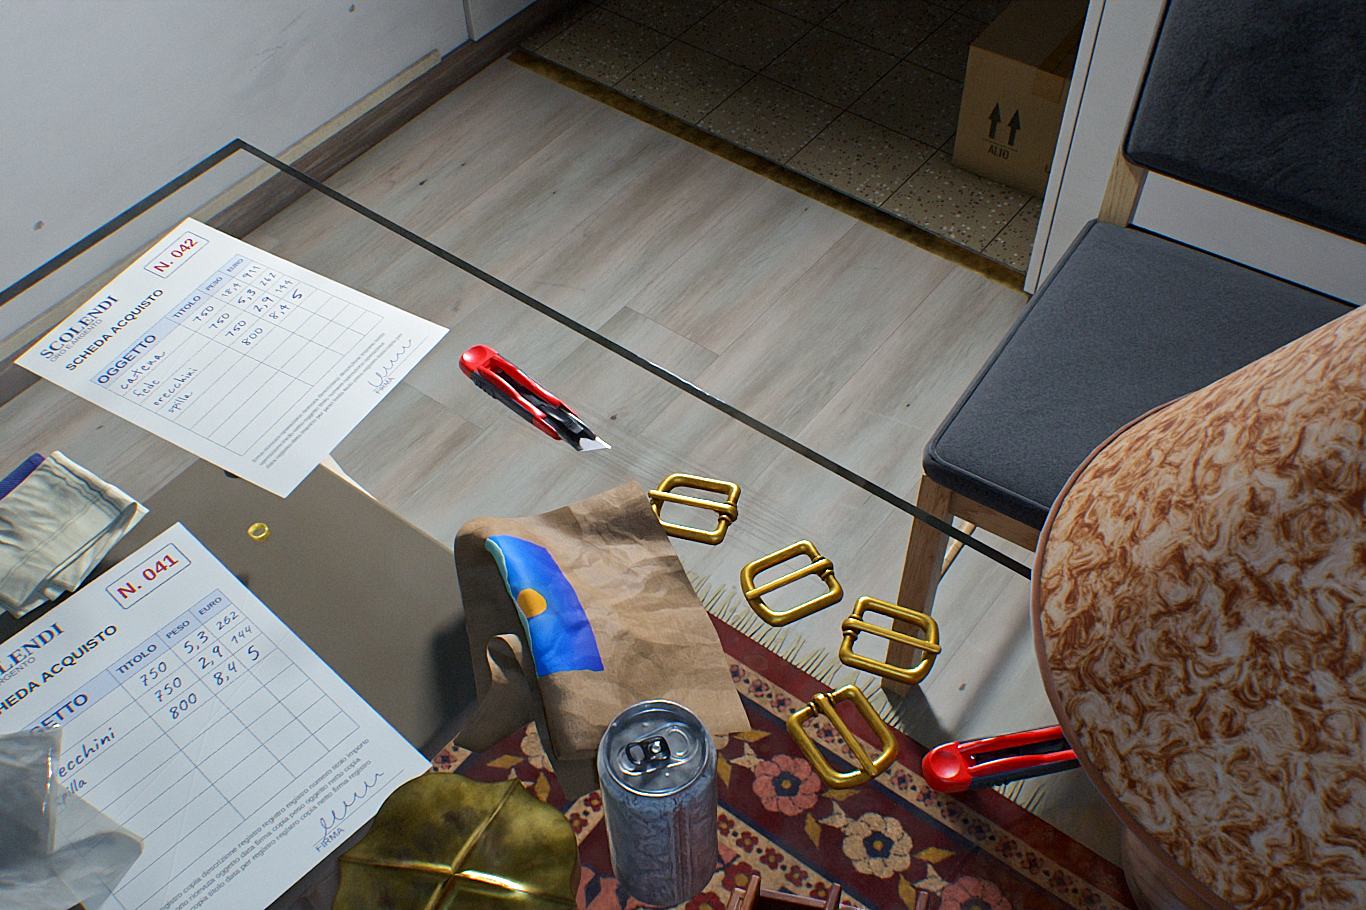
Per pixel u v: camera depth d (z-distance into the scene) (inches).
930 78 104.50
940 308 88.77
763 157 98.98
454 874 32.33
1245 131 58.55
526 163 99.22
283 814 35.37
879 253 92.23
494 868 32.63
